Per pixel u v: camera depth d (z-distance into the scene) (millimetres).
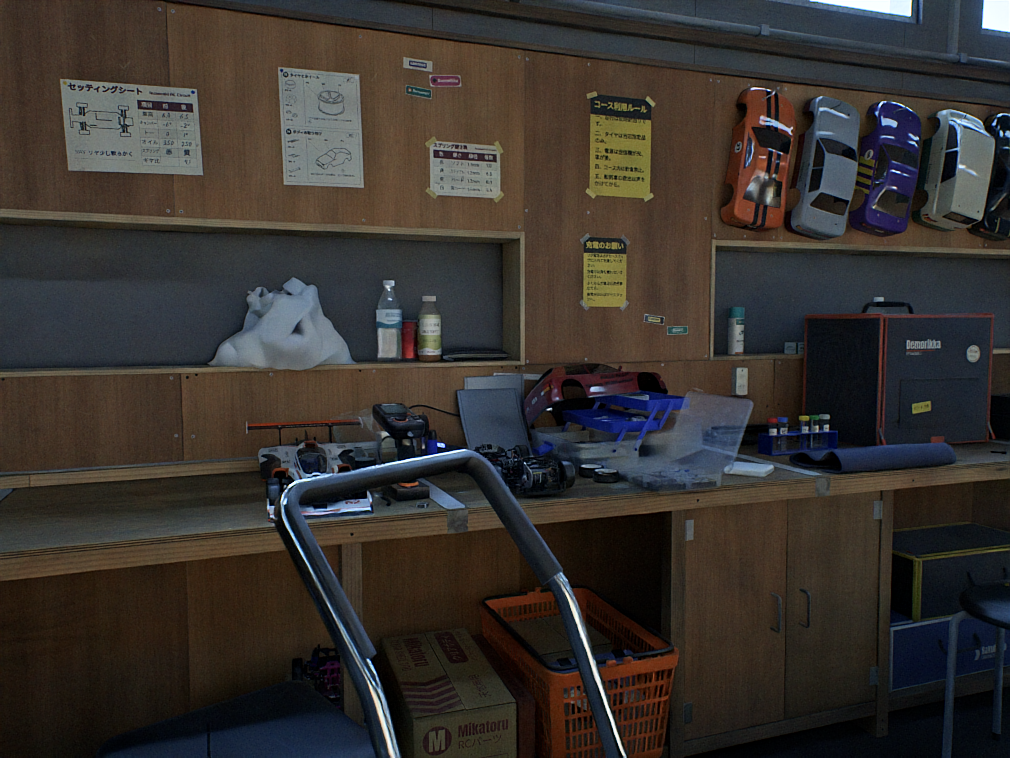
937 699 2228
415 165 2145
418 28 2111
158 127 1915
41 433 1873
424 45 2131
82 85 1854
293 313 2012
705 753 2066
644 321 2431
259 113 1995
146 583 1977
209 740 1235
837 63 2799
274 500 1582
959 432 2418
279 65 2004
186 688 2028
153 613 1988
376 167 2108
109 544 1376
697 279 2489
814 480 1921
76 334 2011
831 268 2853
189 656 2025
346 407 2123
